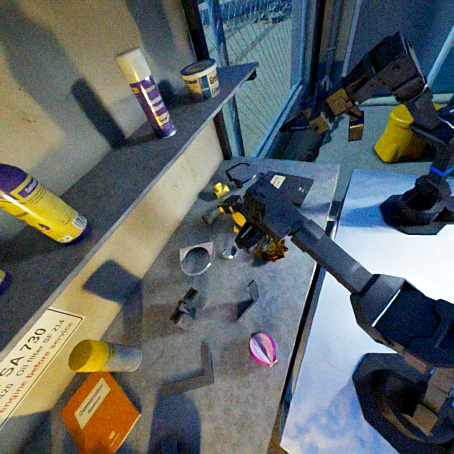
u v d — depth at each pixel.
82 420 0.530
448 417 0.412
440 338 0.242
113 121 0.537
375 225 0.784
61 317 0.538
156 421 0.498
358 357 0.564
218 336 0.579
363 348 0.573
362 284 0.300
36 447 0.528
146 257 0.762
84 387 0.577
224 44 1.032
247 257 0.709
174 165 0.778
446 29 1.968
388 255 0.706
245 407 0.473
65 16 0.406
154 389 0.540
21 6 0.353
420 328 0.259
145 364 0.583
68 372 0.593
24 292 0.311
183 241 0.826
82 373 0.611
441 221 0.722
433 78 2.252
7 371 0.460
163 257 0.802
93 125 0.497
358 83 0.345
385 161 1.892
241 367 0.521
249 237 0.460
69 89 0.439
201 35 0.694
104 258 0.609
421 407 0.367
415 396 0.427
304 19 2.169
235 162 1.064
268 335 0.508
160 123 0.484
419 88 0.350
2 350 0.260
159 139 0.520
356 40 2.292
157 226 0.775
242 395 0.487
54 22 0.394
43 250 0.363
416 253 0.687
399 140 1.726
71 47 0.425
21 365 0.482
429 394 0.329
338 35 2.306
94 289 0.604
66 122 0.448
